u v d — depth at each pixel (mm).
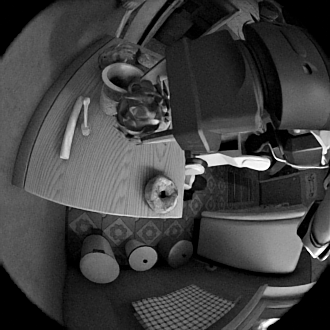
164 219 1136
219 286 498
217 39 54
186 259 846
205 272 747
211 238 1026
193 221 1325
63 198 171
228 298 330
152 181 263
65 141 179
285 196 2142
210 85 68
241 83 53
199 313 221
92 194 208
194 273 749
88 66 243
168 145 338
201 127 77
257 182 2972
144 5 593
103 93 209
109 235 825
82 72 231
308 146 190
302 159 245
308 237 61
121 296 377
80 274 446
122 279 574
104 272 428
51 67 133
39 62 81
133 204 250
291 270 222
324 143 116
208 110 73
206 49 62
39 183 145
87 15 93
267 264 447
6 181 77
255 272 525
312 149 177
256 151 409
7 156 80
